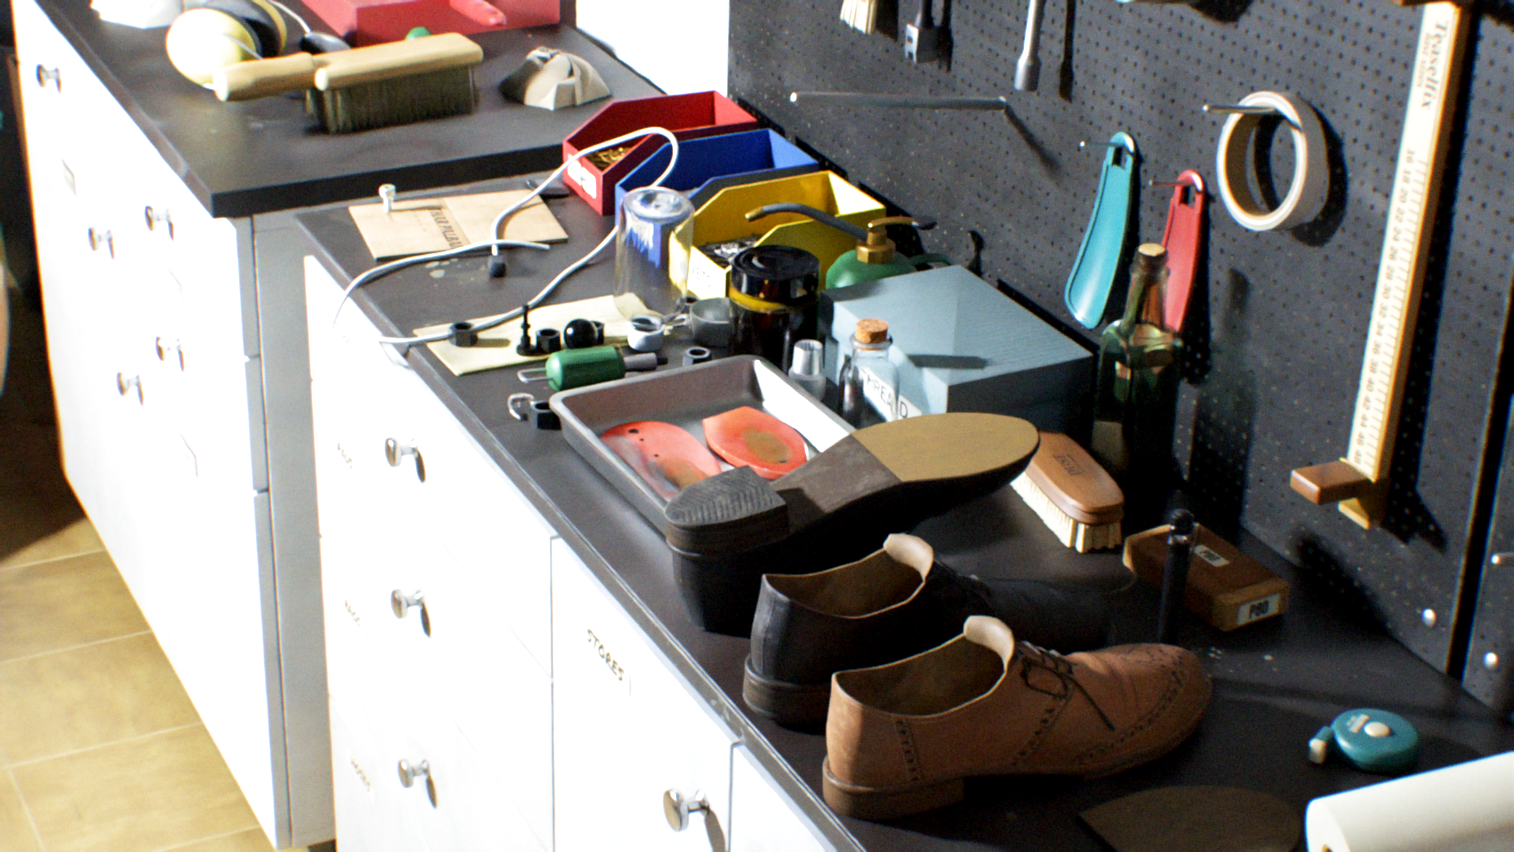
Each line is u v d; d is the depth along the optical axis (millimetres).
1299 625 1792
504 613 2079
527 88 2716
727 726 1692
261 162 2544
